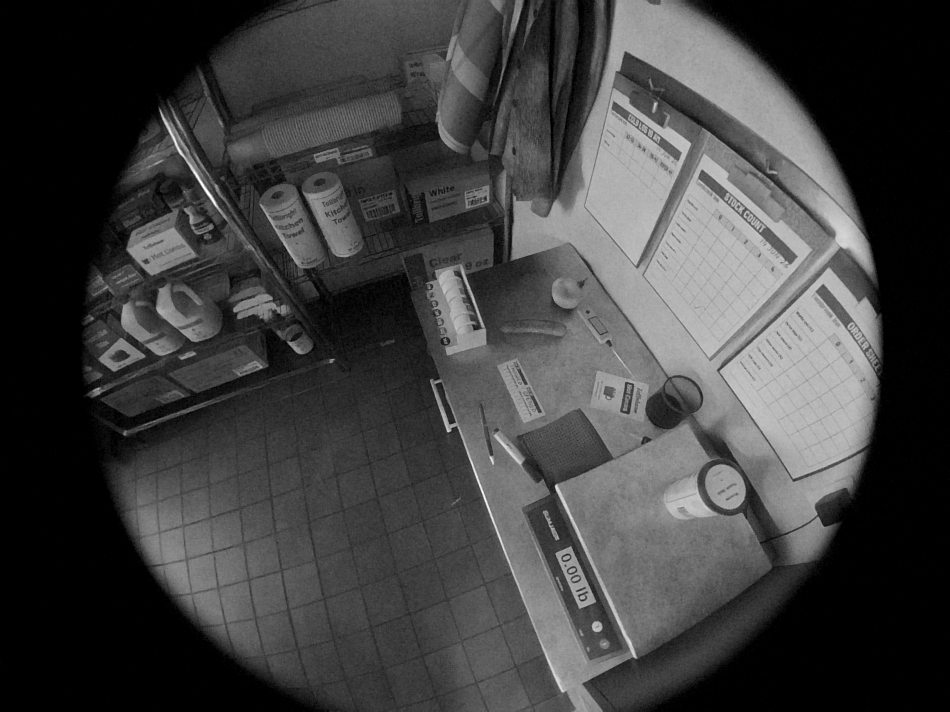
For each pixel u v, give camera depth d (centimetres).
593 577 54.4
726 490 46.0
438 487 151.3
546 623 55.3
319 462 157.7
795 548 53.8
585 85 67.9
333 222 113.6
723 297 54.7
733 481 46.5
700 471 47.7
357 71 113.2
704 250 55.3
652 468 61.3
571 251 99.9
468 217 153.6
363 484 152.4
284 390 177.0
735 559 52.4
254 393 176.4
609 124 65.6
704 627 52.1
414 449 160.1
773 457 56.0
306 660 116.0
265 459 158.4
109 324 109.0
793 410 47.4
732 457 66.2
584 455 69.7
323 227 115.6
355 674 114.2
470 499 148.4
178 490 149.8
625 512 57.7
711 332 59.6
